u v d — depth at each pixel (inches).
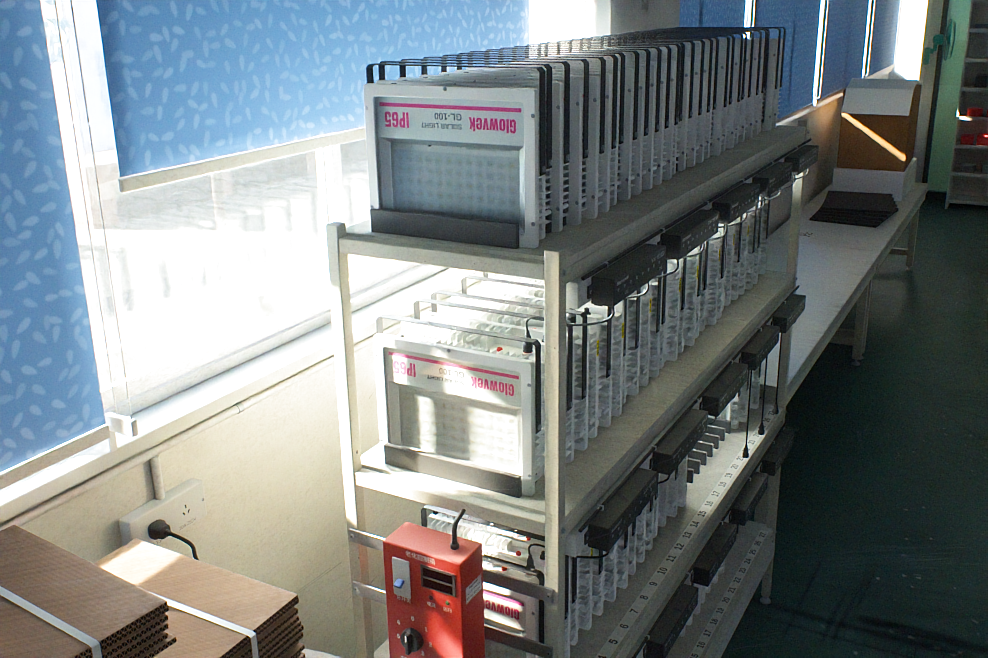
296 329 98.65
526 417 73.35
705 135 100.96
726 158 103.65
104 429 72.50
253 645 60.32
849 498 178.32
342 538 105.56
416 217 72.37
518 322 81.57
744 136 114.21
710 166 99.22
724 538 109.42
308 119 87.97
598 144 76.01
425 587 74.61
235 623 61.31
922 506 175.12
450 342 76.37
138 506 79.60
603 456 81.57
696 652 117.75
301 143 87.28
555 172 72.20
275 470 94.14
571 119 73.19
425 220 72.05
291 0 83.91
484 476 76.14
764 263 131.56
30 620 52.18
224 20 77.53
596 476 78.25
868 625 142.99
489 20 113.23
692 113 96.08
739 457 123.95
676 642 119.64
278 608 62.69
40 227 65.71
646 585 97.81
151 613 52.93
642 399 92.70
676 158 96.39
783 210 268.46
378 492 110.51
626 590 97.10
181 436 81.66
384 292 111.35
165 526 78.91
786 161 115.08
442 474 78.20
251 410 89.95
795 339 176.28
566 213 74.43
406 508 116.31
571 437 79.71
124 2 69.07
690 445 90.60
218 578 66.08
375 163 73.58
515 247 68.91
